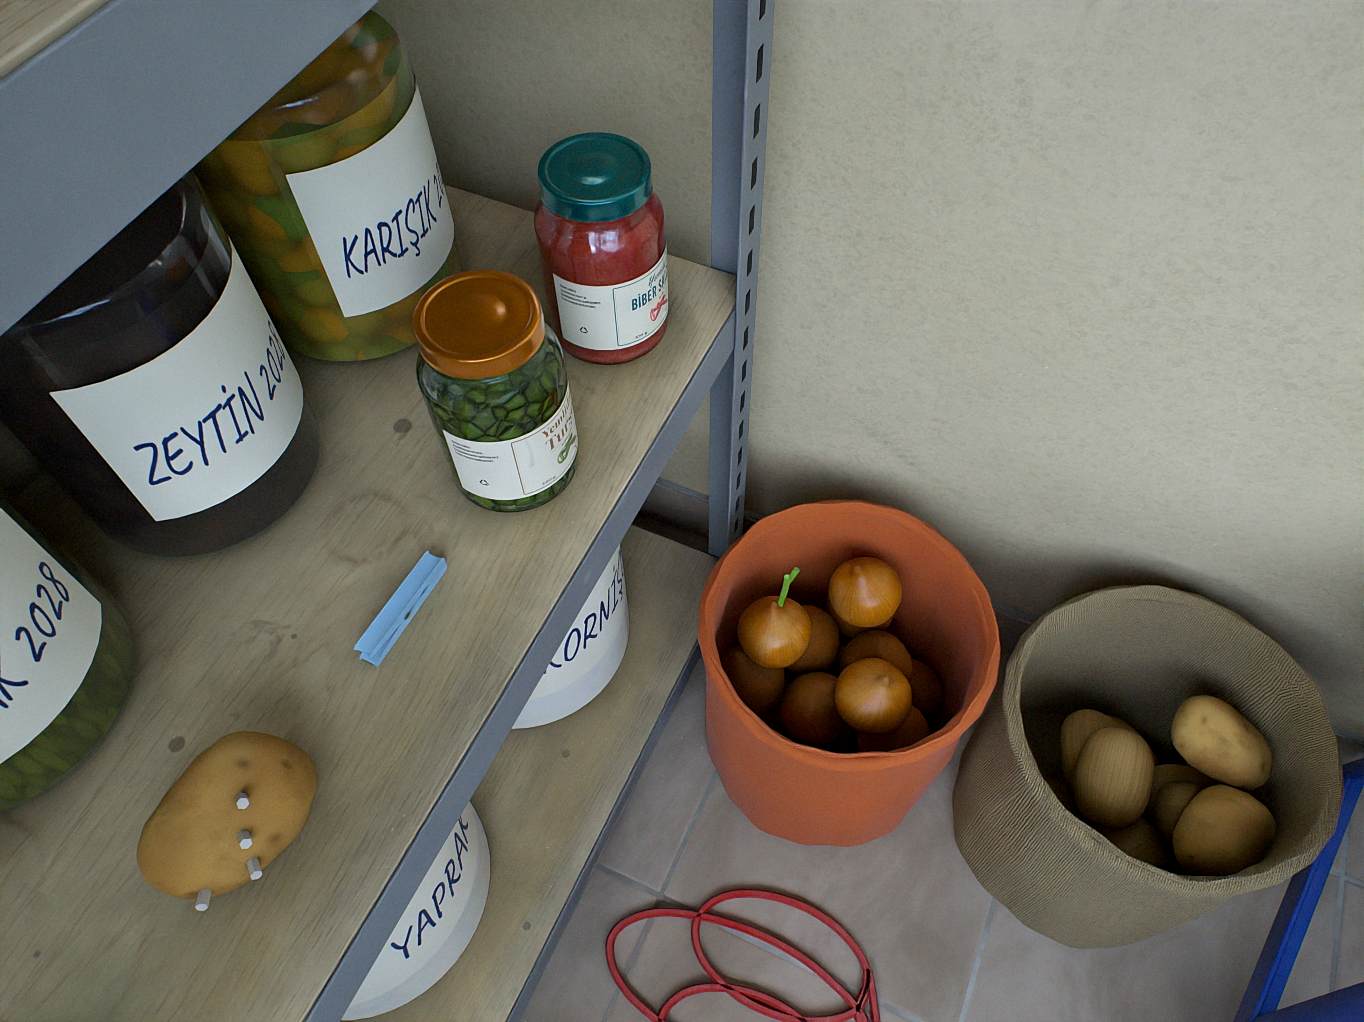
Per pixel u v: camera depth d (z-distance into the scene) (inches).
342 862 20.52
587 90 31.14
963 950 38.30
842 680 34.63
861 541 38.52
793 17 26.40
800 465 41.40
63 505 25.50
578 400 27.16
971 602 35.44
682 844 40.64
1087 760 35.10
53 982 19.41
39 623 19.27
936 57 25.59
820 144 29.03
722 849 40.46
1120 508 35.36
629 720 39.36
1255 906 39.06
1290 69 22.45
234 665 22.98
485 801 37.69
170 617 23.69
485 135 34.51
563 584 24.01
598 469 25.88
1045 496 36.52
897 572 39.17
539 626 23.42
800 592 42.35
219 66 9.63
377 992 31.24
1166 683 38.90
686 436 43.30
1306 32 21.78
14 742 19.66
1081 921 35.27
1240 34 22.33
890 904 39.23
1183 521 34.55
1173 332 28.89
